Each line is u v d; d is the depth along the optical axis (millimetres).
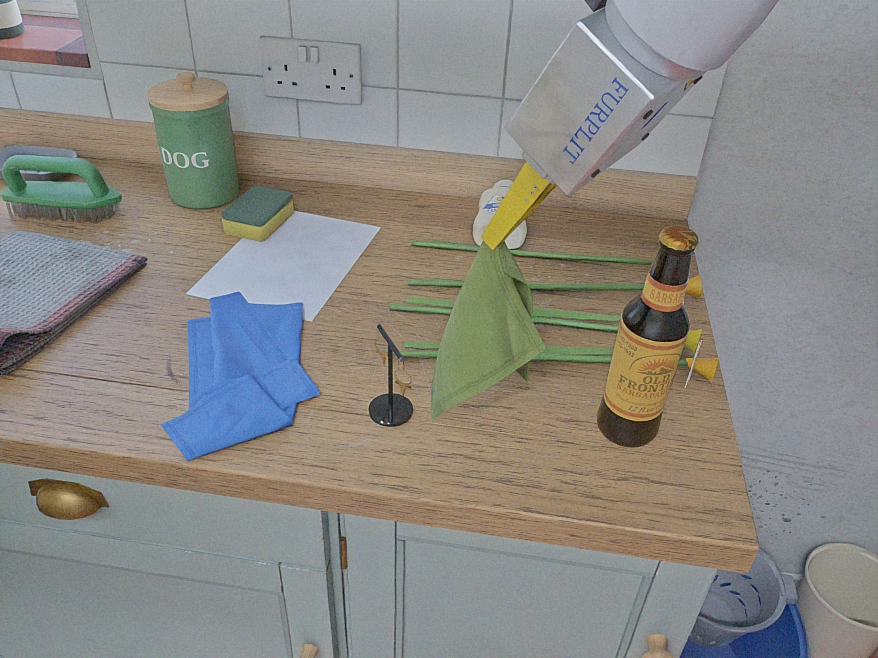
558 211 1137
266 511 797
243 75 1112
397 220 1097
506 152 1122
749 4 355
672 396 816
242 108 1144
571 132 424
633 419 728
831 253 1149
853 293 1184
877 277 1162
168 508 820
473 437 756
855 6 945
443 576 832
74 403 773
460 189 1157
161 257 996
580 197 1135
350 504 712
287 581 868
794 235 1141
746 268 1186
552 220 1114
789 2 953
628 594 801
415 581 846
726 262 1185
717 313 1243
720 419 791
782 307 1218
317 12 1041
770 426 1370
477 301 592
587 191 1127
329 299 935
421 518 708
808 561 1458
